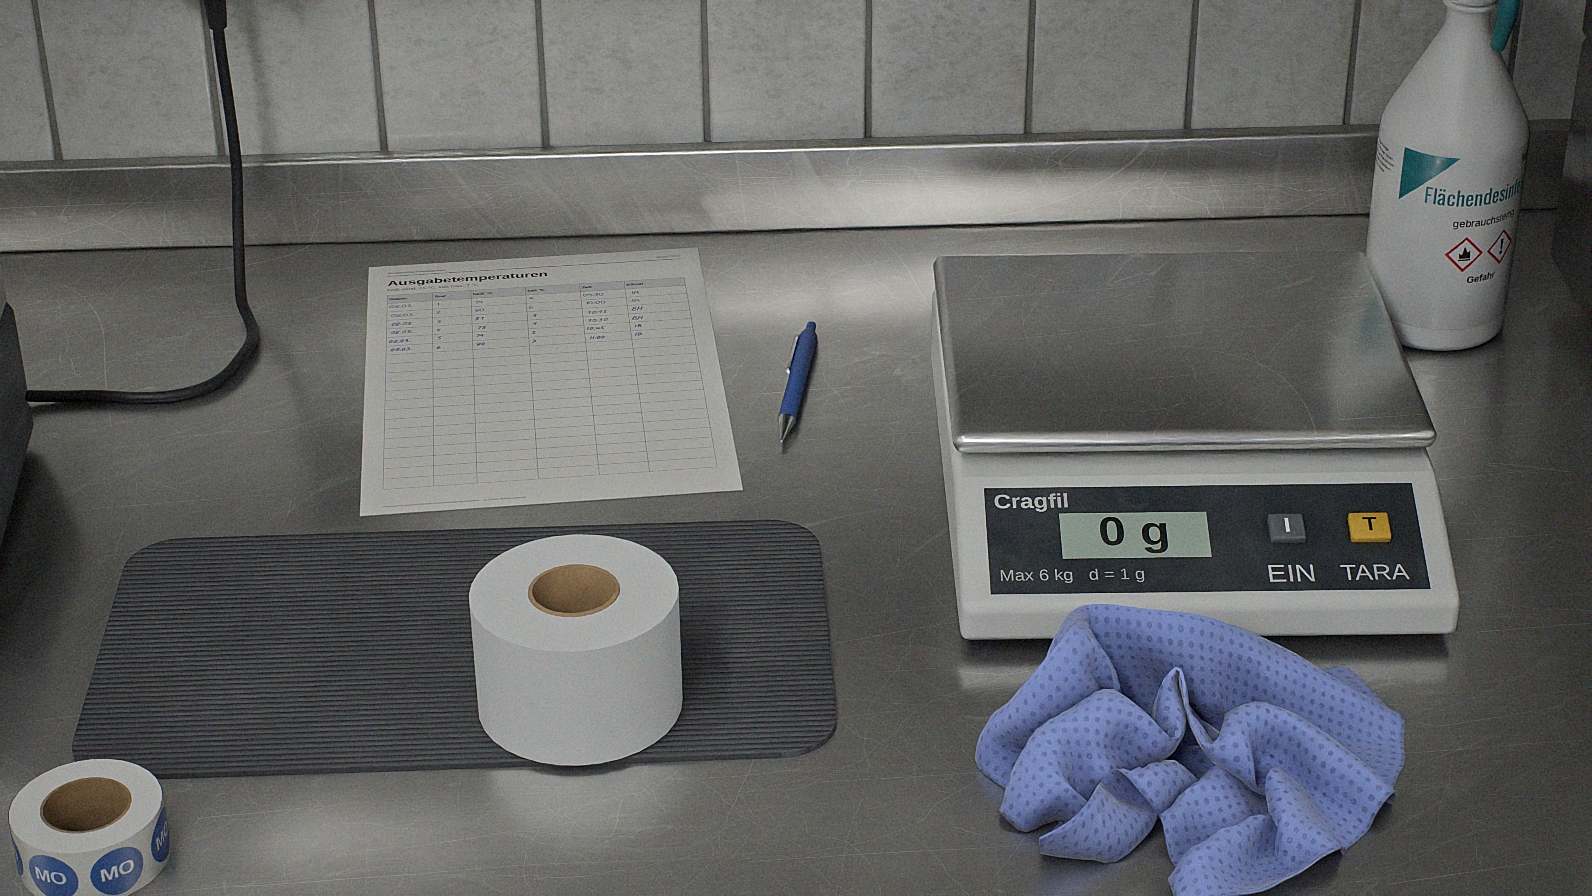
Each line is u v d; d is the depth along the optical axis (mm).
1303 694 1340
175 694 1377
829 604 1444
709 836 1283
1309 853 1252
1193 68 1790
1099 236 1802
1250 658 1334
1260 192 1812
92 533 1510
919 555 1483
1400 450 1455
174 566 1475
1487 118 1594
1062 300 1558
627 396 1630
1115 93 1794
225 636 1419
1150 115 1803
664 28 1758
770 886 1252
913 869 1261
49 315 1724
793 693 1372
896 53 1773
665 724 1340
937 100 1791
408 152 1781
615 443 1584
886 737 1346
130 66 1756
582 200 1794
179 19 1741
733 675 1386
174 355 1679
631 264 1774
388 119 1782
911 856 1269
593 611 1314
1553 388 1628
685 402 1623
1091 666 1305
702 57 1771
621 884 1255
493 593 1330
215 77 1764
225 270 1773
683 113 1788
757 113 1791
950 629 1424
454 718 1357
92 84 1761
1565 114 1816
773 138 1800
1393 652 1402
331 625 1426
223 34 1678
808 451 1576
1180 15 1768
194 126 1779
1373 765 1321
